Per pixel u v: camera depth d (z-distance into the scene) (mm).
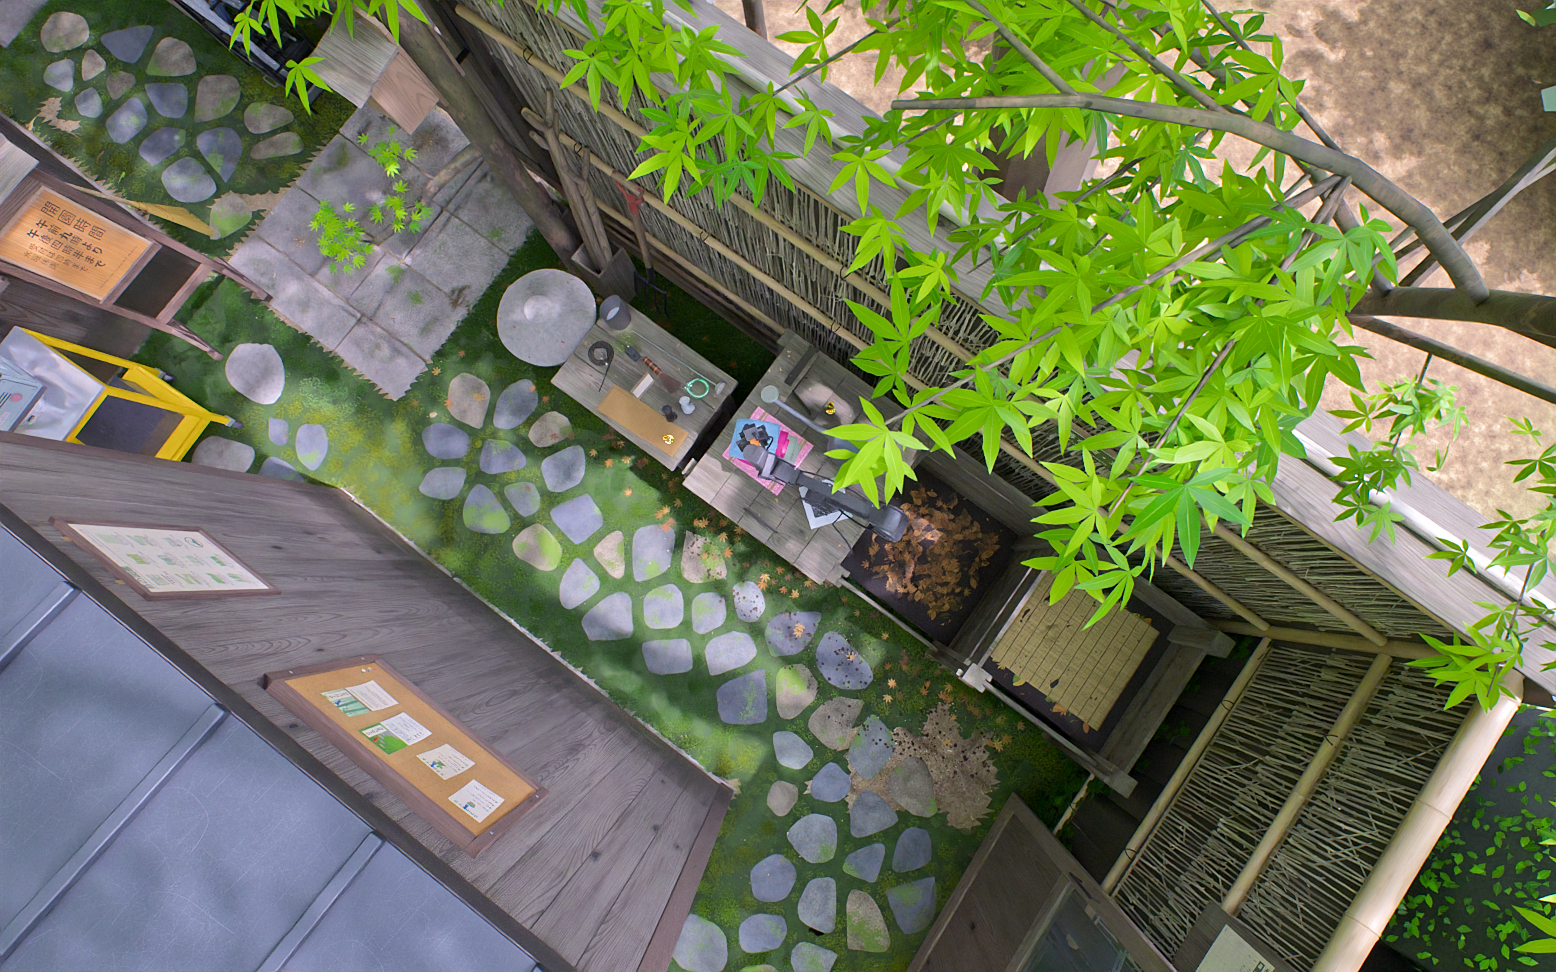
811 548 2712
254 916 1272
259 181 3811
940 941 3180
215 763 1326
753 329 3552
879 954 3326
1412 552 1602
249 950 1259
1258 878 2023
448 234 3764
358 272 3746
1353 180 583
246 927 1267
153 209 3536
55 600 1350
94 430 3325
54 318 3310
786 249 2445
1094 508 549
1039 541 2986
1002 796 3399
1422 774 1786
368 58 1977
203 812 1305
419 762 1937
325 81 1988
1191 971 1943
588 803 2393
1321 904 1796
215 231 3781
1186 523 521
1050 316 564
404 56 2030
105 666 1351
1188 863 2308
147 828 1292
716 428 3422
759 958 3330
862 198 717
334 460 3631
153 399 3151
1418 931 1686
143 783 1288
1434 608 1606
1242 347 552
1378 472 1157
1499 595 1582
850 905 3351
